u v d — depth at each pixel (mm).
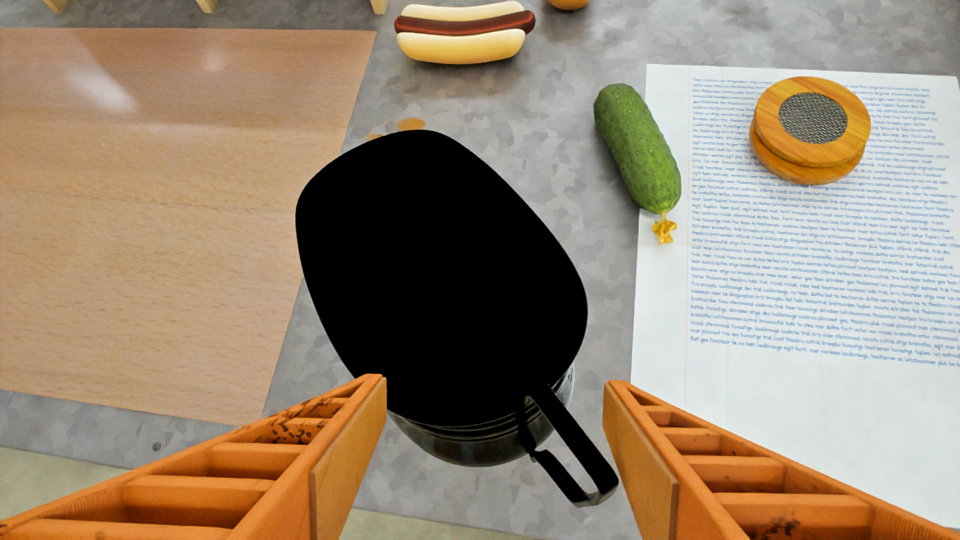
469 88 660
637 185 546
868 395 476
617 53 657
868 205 546
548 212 582
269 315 568
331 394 130
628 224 566
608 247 559
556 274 175
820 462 460
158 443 527
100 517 80
